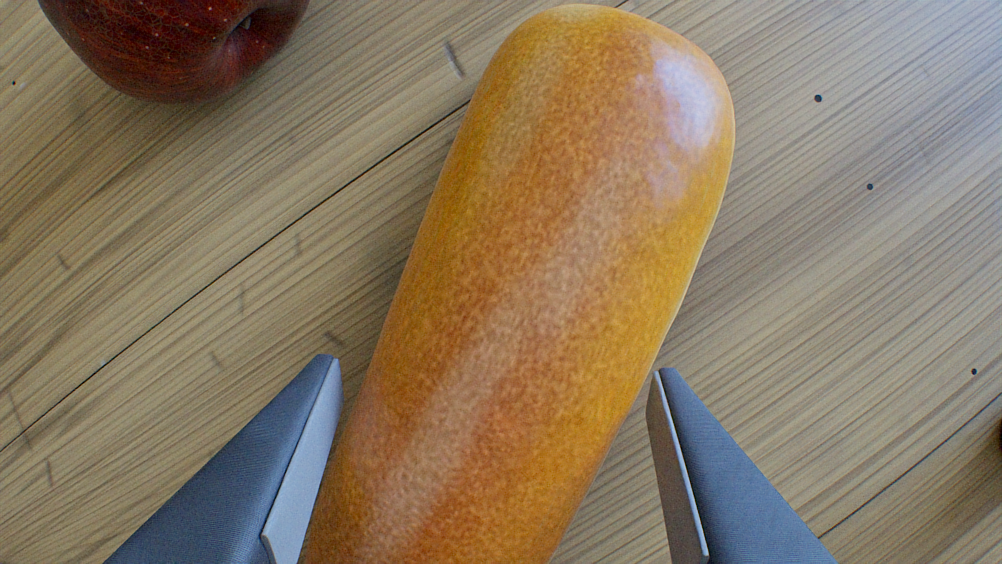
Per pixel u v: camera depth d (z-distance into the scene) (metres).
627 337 0.126
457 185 0.134
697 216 0.132
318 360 0.137
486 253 0.126
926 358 0.153
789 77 0.160
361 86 0.171
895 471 0.152
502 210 0.127
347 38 0.172
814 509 0.153
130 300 0.173
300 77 0.172
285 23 0.154
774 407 0.156
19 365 0.176
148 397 0.171
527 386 0.121
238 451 0.111
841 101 0.159
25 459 0.174
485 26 0.169
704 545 0.097
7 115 0.182
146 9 0.119
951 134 0.155
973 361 0.151
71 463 0.172
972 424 0.150
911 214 0.155
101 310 0.174
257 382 0.168
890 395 0.153
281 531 0.102
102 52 0.127
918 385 0.152
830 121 0.159
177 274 0.172
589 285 0.123
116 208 0.175
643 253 0.126
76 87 0.180
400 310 0.134
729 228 0.160
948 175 0.155
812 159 0.159
